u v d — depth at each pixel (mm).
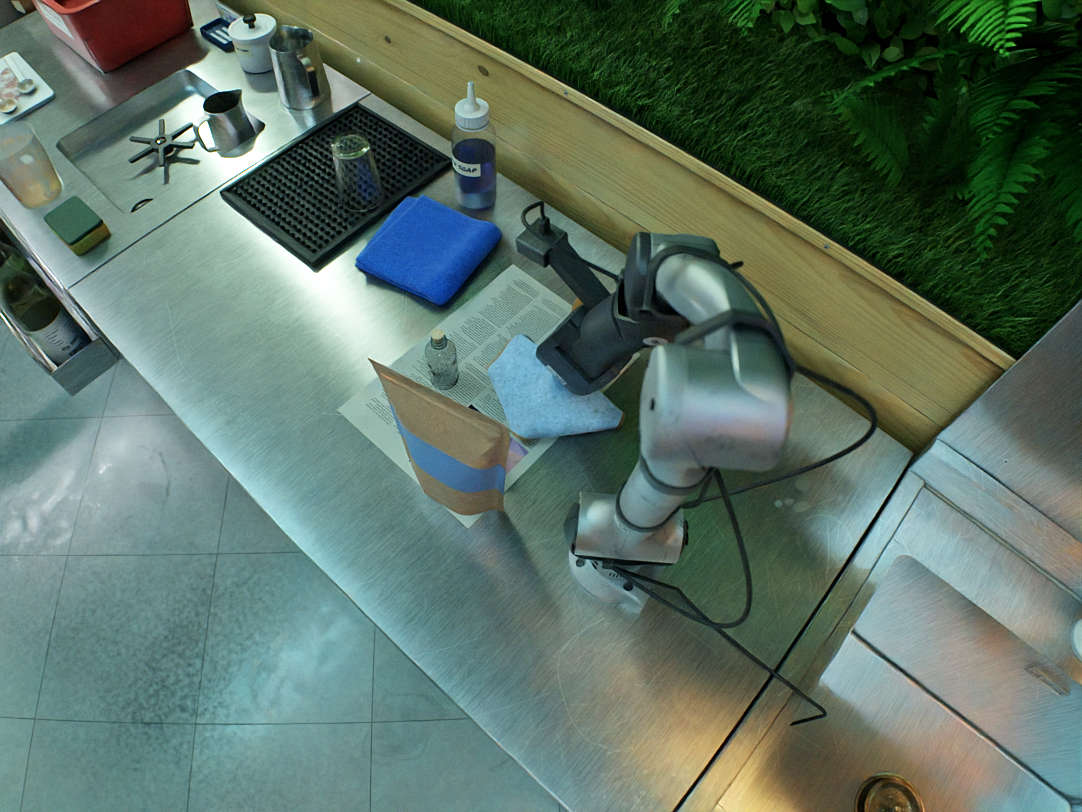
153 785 1365
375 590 772
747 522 830
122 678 1474
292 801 1371
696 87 903
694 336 377
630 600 758
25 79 1201
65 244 1007
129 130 1213
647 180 932
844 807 919
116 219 1043
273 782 1388
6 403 1816
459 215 1035
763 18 974
